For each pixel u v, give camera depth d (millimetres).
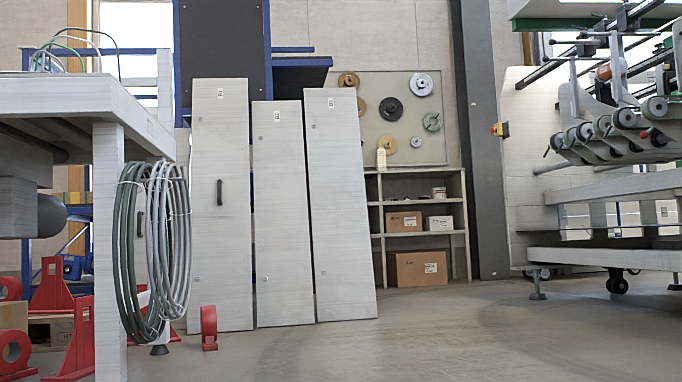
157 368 1898
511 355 1830
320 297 2792
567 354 1803
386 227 4447
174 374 1797
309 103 3159
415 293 3881
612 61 2283
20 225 1653
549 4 3169
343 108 3171
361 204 2984
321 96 3182
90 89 1451
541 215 3306
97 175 1548
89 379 1784
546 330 2242
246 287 2673
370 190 4761
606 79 2483
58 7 4647
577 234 4819
